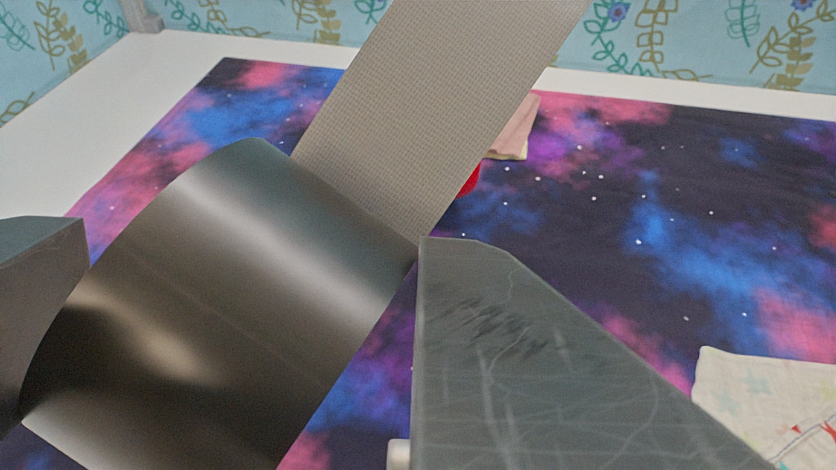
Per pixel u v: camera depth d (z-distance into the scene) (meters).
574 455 0.052
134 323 0.080
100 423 0.083
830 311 0.404
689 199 0.495
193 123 0.579
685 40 0.622
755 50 0.614
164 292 0.081
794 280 0.427
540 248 0.449
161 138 0.560
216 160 0.093
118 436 0.083
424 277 0.087
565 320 0.077
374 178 0.134
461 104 0.131
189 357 0.080
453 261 0.093
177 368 0.080
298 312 0.084
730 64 0.629
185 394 0.080
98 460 0.088
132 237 0.082
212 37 0.728
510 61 0.131
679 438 0.056
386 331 0.392
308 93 0.624
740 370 0.368
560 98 0.618
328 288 0.088
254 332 0.082
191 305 0.081
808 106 0.611
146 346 0.080
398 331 0.392
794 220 0.476
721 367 0.365
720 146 0.554
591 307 0.408
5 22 0.565
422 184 0.133
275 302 0.084
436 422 0.055
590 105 0.608
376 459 0.326
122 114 0.595
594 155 0.542
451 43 0.131
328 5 0.680
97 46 0.688
